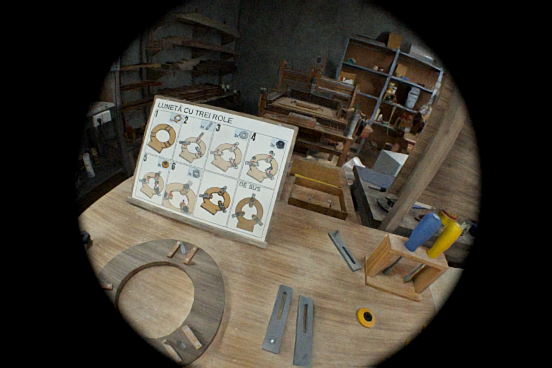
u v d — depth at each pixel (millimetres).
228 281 380
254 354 278
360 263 486
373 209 808
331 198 887
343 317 358
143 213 475
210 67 2881
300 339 304
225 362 257
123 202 488
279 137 460
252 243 454
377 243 562
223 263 413
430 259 365
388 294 417
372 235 590
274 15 3601
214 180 473
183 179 478
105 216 432
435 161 528
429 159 540
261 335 306
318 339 315
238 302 349
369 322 342
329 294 398
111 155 1978
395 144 3049
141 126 2120
